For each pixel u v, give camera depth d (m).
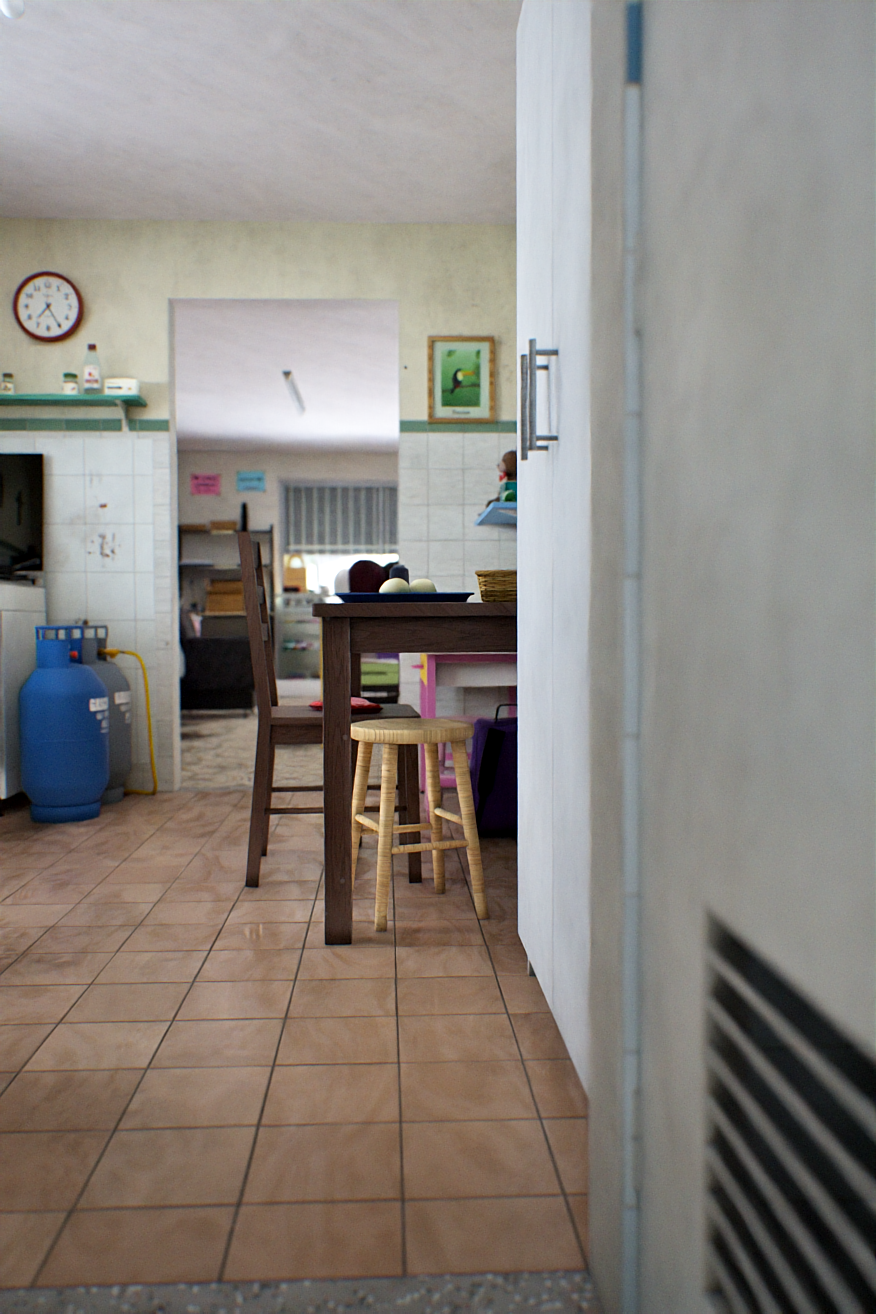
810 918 0.584
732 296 0.708
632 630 0.976
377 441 9.632
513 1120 1.486
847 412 0.534
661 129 0.886
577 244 1.411
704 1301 0.785
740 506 0.695
